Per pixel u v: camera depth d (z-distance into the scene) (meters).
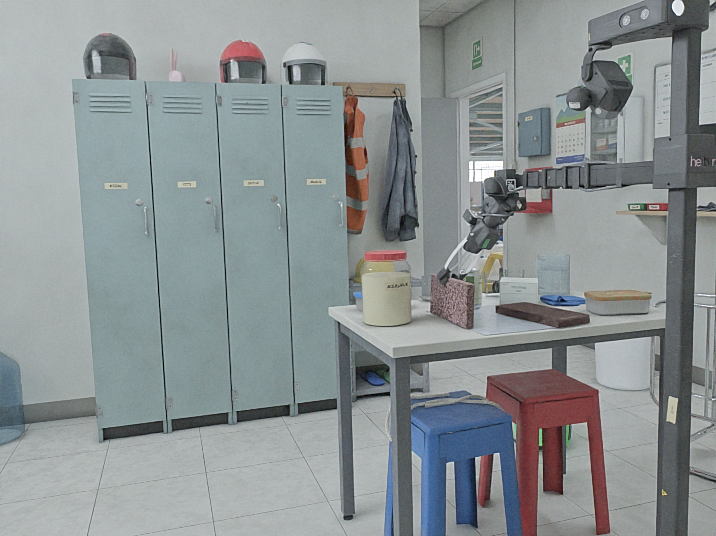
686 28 1.106
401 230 3.492
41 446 2.766
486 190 1.586
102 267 2.707
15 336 3.011
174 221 2.780
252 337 2.935
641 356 3.265
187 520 2.080
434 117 5.858
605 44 1.195
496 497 2.176
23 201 2.969
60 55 2.960
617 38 1.165
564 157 4.361
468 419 1.677
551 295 1.941
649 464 2.403
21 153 2.948
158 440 2.796
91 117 2.640
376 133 3.470
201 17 3.136
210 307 2.863
